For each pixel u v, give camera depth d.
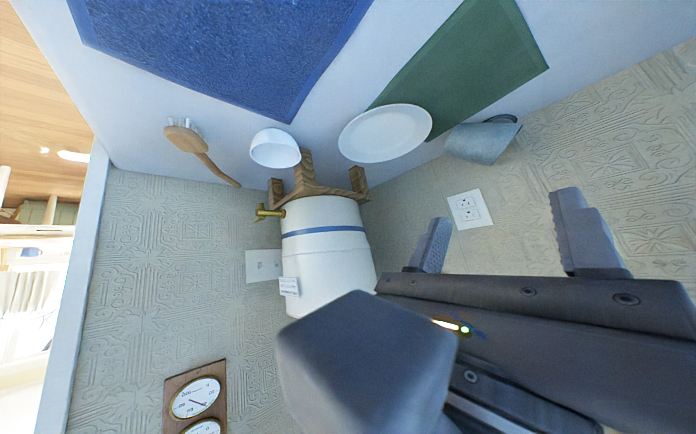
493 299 0.077
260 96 0.266
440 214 0.493
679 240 0.253
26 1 0.160
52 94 0.930
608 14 0.213
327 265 0.357
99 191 0.375
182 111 0.283
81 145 1.286
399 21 0.200
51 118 1.060
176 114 0.287
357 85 0.269
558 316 0.061
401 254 0.578
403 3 0.186
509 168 0.389
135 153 0.365
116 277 0.362
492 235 0.407
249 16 0.182
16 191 1.786
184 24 0.183
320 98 0.285
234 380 0.418
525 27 0.217
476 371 0.060
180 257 0.429
